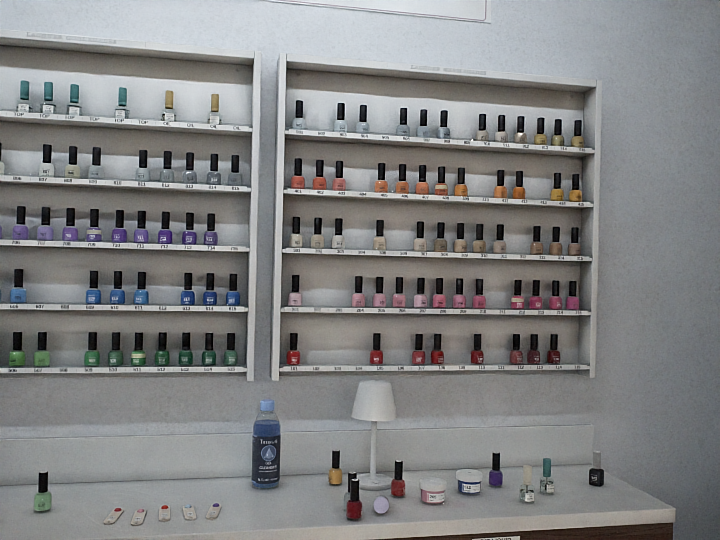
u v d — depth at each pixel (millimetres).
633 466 1843
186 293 1551
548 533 1421
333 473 1567
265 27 1645
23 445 1524
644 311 1849
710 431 1890
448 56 1736
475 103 1737
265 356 1647
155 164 1583
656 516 1463
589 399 1817
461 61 1743
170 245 1531
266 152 1646
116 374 1570
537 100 1771
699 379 1883
